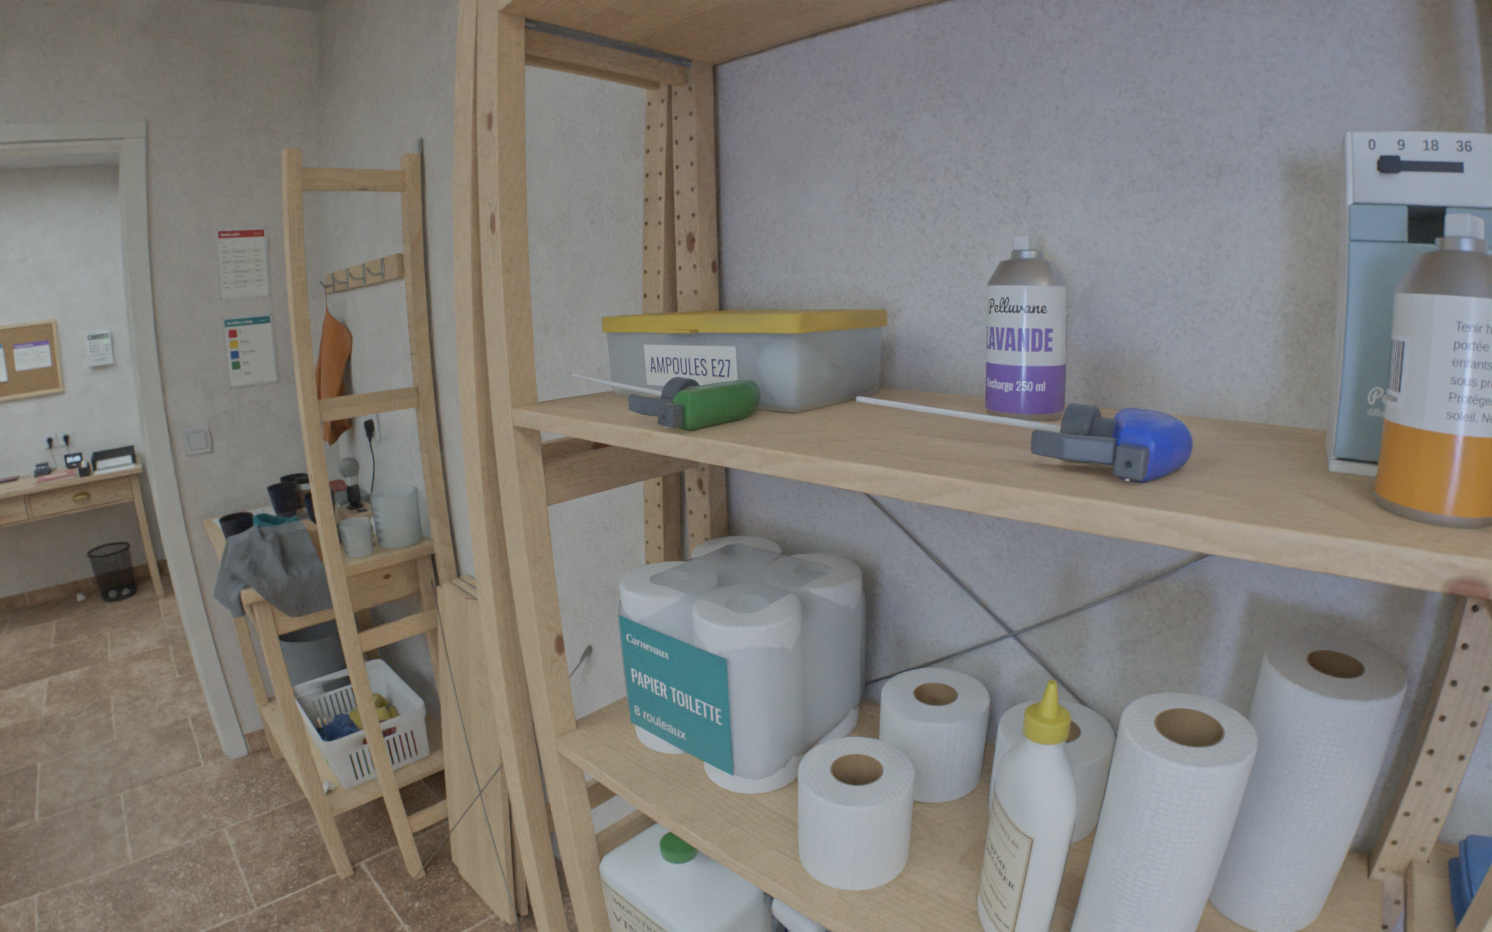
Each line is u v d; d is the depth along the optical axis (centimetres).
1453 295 23.3
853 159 73.2
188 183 170.1
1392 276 30.8
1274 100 46.0
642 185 95.9
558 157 108.2
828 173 75.6
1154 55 51.4
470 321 70.9
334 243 194.1
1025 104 59.9
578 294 109.8
